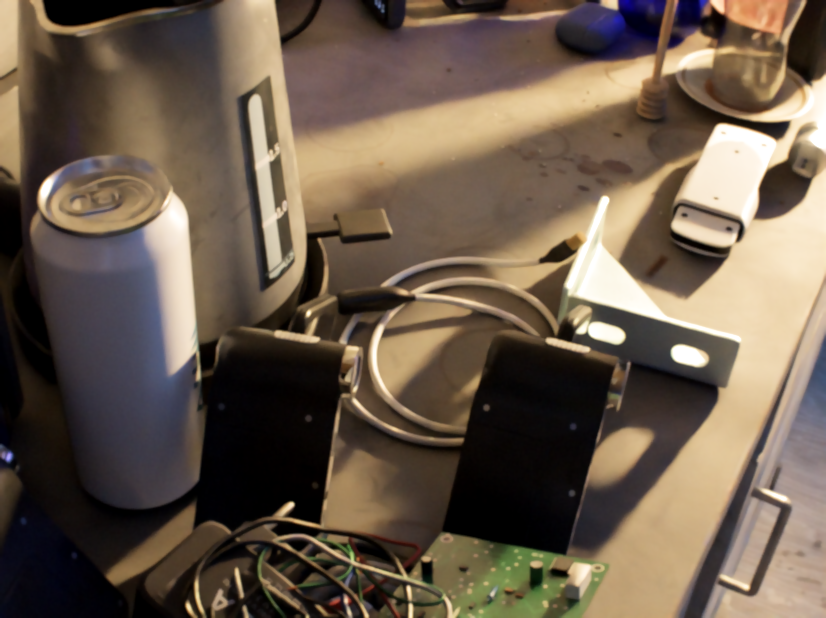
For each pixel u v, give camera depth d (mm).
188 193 572
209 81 547
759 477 1041
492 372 553
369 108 865
